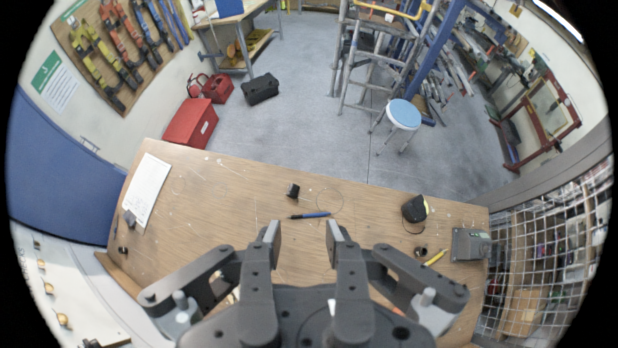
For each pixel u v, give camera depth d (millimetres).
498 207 477
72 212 265
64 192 229
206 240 478
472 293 380
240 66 1901
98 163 420
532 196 297
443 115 1908
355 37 1001
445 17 736
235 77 2099
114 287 272
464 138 1775
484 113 2029
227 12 1183
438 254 450
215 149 1651
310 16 3022
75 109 416
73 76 309
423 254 441
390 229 501
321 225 508
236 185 553
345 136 1719
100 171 435
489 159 1663
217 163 584
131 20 566
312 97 1926
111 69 615
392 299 68
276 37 2559
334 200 538
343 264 67
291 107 1861
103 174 454
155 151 605
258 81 1752
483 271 409
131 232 459
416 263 68
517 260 318
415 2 1220
